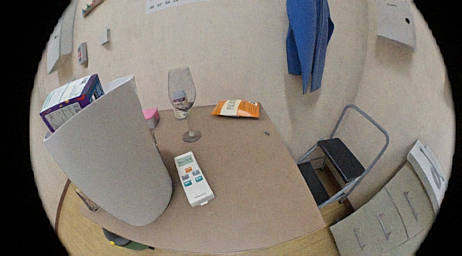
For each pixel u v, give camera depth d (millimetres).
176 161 314
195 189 253
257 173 317
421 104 186
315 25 348
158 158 226
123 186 124
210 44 472
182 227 195
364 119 681
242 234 194
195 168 300
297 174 310
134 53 406
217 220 217
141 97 541
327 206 840
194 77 546
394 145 417
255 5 387
